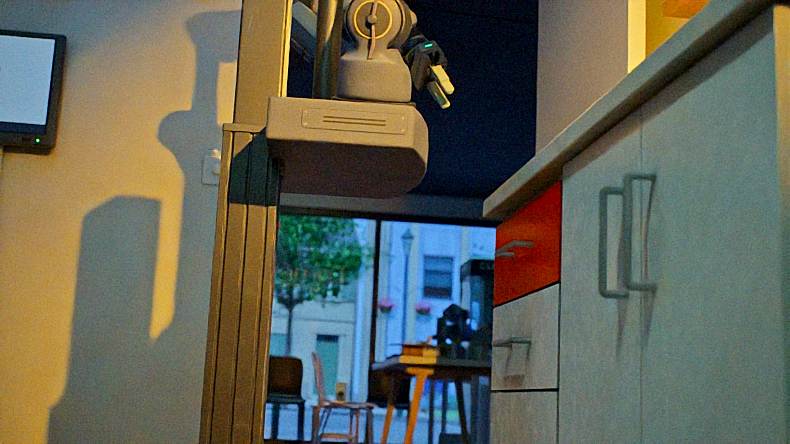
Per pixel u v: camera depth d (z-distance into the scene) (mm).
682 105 1071
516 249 1754
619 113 1243
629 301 1188
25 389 2810
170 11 3054
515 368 1704
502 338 1812
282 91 1960
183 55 3036
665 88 1122
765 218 873
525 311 1664
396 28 1773
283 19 1954
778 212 852
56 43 2927
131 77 3003
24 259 2870
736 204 930
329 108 1760
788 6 885
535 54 5775
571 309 1413
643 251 1154
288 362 9164
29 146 2884
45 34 2928
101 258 2900
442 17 5290
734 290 922
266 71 1932
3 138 2860
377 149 1780
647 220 1149
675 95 1092
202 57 3043
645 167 1166
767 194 873
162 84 3012
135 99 2993
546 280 1551
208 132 3006
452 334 7394
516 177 1707
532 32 5441
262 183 1879
